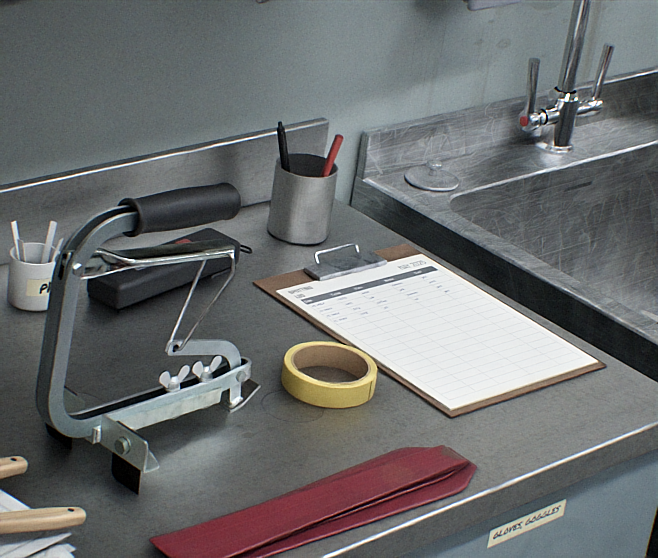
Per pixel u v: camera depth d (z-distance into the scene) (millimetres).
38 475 1756
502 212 2530
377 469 1821
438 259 2272
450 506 1802
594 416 1987
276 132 2315
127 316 2046
